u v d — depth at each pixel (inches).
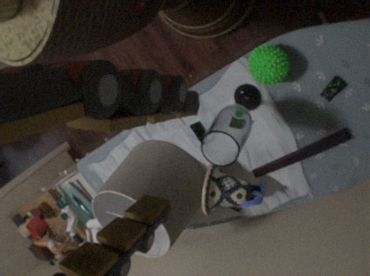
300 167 20.11
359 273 15.16
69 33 13.28
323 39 14.88
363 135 16.49
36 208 46.14
